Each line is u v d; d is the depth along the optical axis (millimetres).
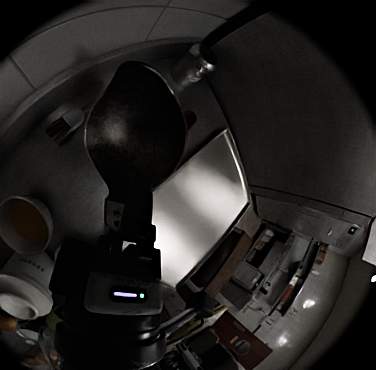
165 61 189
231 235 1885
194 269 407
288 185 305
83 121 167
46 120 133
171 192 286
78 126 159
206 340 292
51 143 150
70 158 175
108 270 52
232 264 1636
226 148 338
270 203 1888
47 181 163
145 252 63
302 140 189
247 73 172
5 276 77
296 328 1088
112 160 122
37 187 155
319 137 148
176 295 1830
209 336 302
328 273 1340
